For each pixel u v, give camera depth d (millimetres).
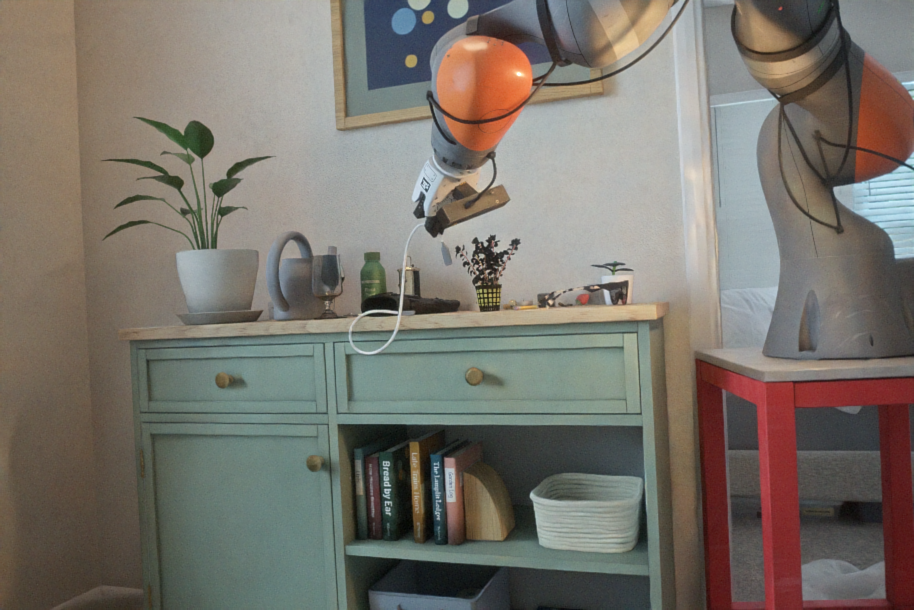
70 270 1992
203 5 1895
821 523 2531
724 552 1407
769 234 4962
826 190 1208
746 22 998
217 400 1484
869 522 2509
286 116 1817
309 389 1413
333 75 1773
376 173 1739
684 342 1515
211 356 1478
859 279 1127
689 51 1489
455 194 1186
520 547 1327
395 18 1702
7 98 1830
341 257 1772
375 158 1739
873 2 4689
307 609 1422
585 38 969
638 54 1537
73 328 1992
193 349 1493
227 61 1873
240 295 1604
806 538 2389
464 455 1408
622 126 1550
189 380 1506
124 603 1858
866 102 1078
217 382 1448
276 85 1826
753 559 2231
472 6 1640
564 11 964
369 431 1512
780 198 1209
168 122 1936
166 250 1943
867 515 2507
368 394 1372
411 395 1344
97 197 2019
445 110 1039
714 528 1409
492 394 1293
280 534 1440
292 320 1499
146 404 1534
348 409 1378
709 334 1485
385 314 1483
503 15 1047
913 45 4618
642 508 1520
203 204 1902
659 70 1524
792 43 1014
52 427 1912
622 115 1550
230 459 1476
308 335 1404
